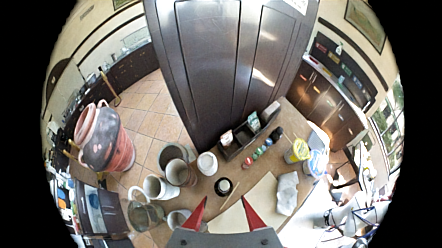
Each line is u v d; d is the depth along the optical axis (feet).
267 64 1.173
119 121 2.916
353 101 2.362
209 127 1.323
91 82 3.826
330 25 2.053
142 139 4.658
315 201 1.441
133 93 6.729
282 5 0.579
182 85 0.704
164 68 0.539
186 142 4.685
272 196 1.203
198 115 1.040
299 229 1.179
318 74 3.466
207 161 1.266
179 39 0.466
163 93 6.467
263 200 1.185
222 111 1.267
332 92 3.128
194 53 0.593
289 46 1.175
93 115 1.708
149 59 7.120
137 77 7.315
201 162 1.257
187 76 0.671
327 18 1.956
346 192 2.551
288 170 1.398
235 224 1.028
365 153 1.462
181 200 1.189
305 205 1.452
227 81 0.971
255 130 1.657
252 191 1.263
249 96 1.439
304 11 0.727
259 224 0.310
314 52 3.928
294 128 1.803
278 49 1.081
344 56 2.273
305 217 1.299
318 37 3.161
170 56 0.509
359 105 2.329
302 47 1.460
